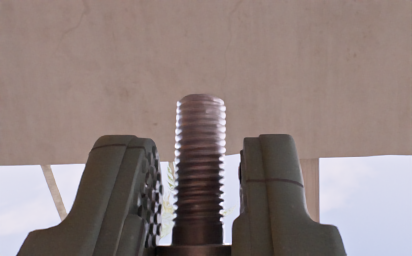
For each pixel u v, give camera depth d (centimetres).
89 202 6.0
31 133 68.9
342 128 63.3
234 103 63.9
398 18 57.8
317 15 58.8
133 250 5.5
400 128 62.3
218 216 7.9
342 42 59.5
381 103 61.6
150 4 60.6
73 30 63.0
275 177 6.4
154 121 66.1
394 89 60.8
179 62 62.8
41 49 64.4
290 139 7.4
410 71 59.8
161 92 64.5
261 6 59.3
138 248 5.5
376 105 61.7
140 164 6.8
